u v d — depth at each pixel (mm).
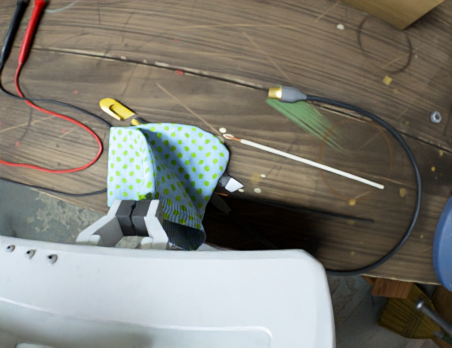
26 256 110
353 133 244
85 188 252
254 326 89
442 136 241
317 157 246
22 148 252
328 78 241
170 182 196
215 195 240
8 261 107
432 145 242
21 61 240
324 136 244
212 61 243
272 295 100
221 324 90
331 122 244
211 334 89
